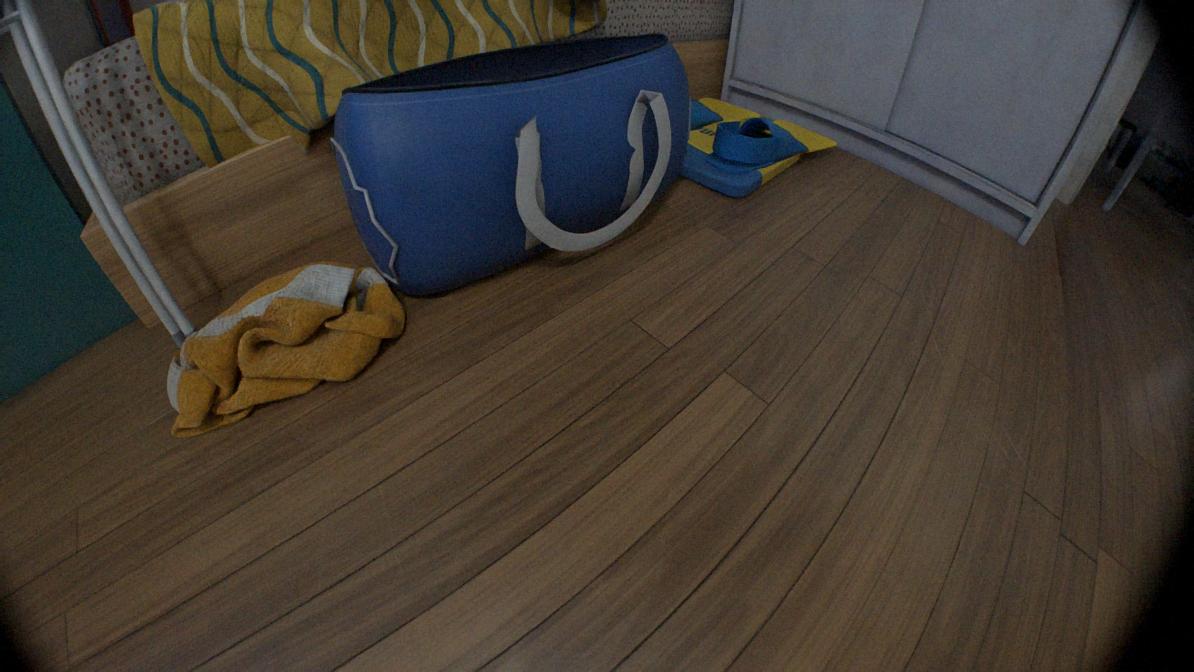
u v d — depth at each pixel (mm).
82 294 392
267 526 288
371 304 449
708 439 359
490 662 231
